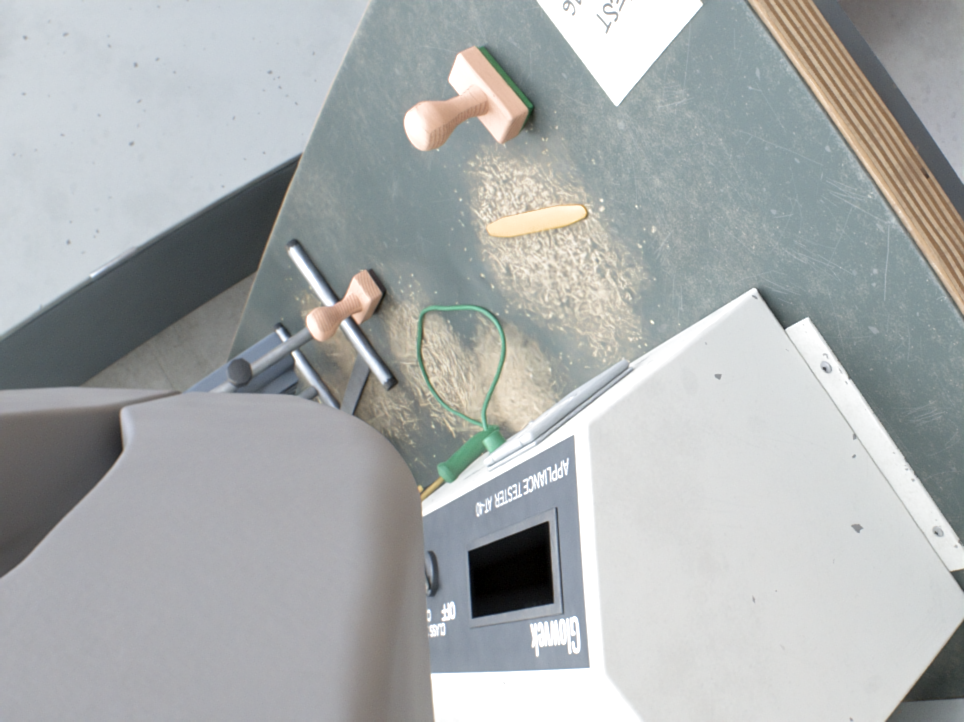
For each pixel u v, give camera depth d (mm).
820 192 547
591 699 515
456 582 679
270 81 1471
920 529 628
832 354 602
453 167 764
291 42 1508
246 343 1368
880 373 587
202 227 1416
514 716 630
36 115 1233
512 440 638
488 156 726
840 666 565
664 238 647
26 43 1242
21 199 1195
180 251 1430
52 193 1225
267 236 1712
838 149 524
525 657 567
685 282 656
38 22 1260
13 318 1152
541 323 794
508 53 653
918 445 597
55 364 1397
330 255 1002
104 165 1283
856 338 585
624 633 501
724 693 521
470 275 829
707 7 529
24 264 1178
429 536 739
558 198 697
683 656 515
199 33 1419
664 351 614
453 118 635
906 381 577
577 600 513
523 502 583
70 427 68
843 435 615
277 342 1012
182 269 1511
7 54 1220
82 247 1237
